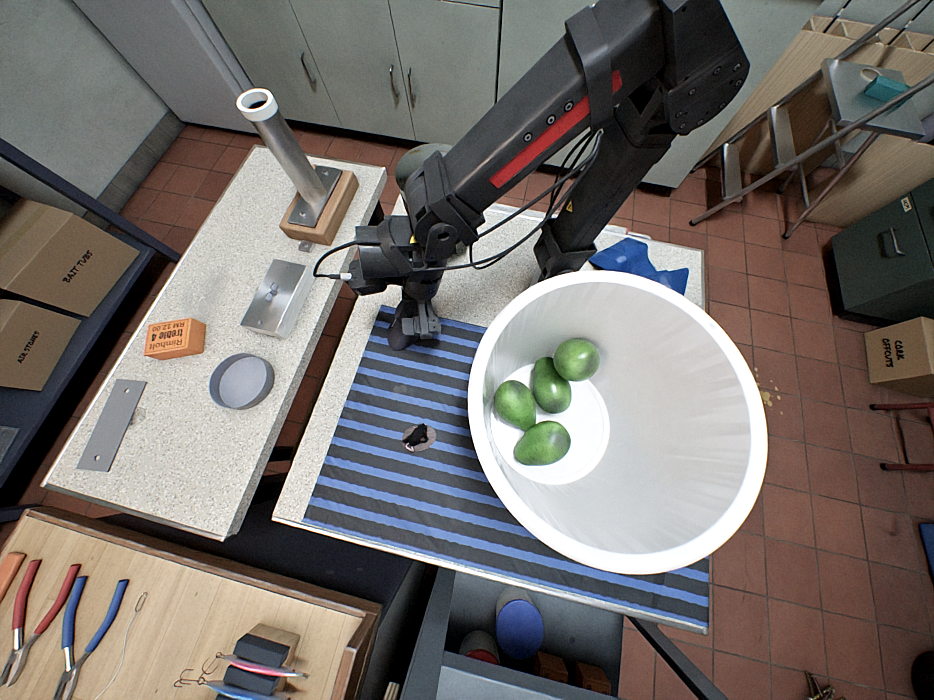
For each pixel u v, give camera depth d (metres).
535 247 0.488
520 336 0.384
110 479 0.430
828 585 1.065
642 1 0.189
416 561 0.708
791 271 1.488
